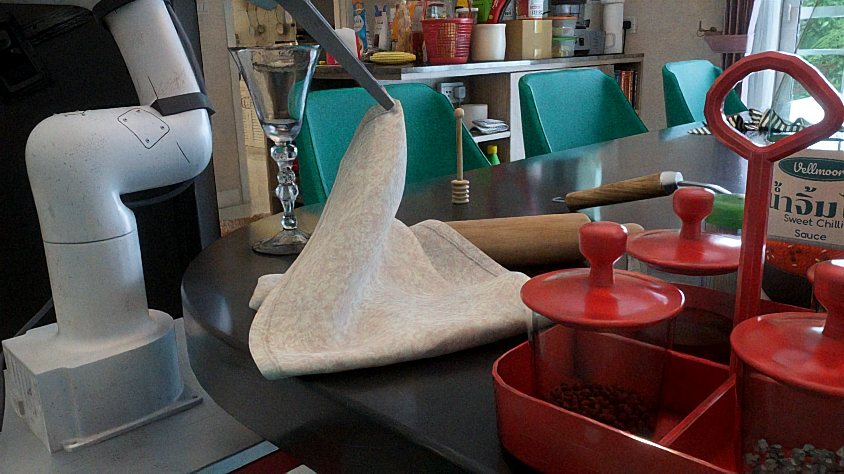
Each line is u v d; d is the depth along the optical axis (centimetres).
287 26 680.4
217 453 60.5
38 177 60.4
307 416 41.1
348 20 476.3
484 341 43.6
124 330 65.3
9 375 67.2
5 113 134.9
